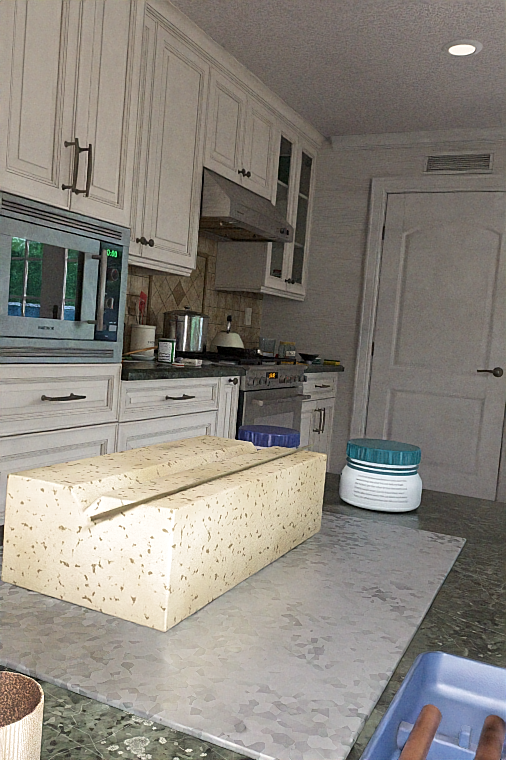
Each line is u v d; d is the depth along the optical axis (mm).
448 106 3806
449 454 4294
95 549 363
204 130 3268
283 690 298
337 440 4619
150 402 2599
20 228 1912
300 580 436
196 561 367
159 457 474
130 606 354
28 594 379
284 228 3771
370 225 4457
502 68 3243
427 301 4331
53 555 376
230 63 3392
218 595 395
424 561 495
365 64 3326
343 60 3300
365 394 4511
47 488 377
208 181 3282
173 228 3112
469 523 628
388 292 4438
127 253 2369
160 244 3050
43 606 365
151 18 2806
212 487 396
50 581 377
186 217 3201
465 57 3155
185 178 3159
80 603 368
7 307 1898
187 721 269
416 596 424
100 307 2182
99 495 384
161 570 345
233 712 278
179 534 348
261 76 3588
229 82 3436
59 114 2009
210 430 3038
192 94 3140
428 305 4329
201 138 3254
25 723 225
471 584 463
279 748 256
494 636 381
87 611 363
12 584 392
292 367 3705
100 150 2186
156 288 3637
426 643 365
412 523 611
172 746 257
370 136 4413
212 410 3056
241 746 256
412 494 647
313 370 4053
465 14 2753
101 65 2149
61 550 373
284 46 3195
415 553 513
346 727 274
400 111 3950
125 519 354
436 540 553
